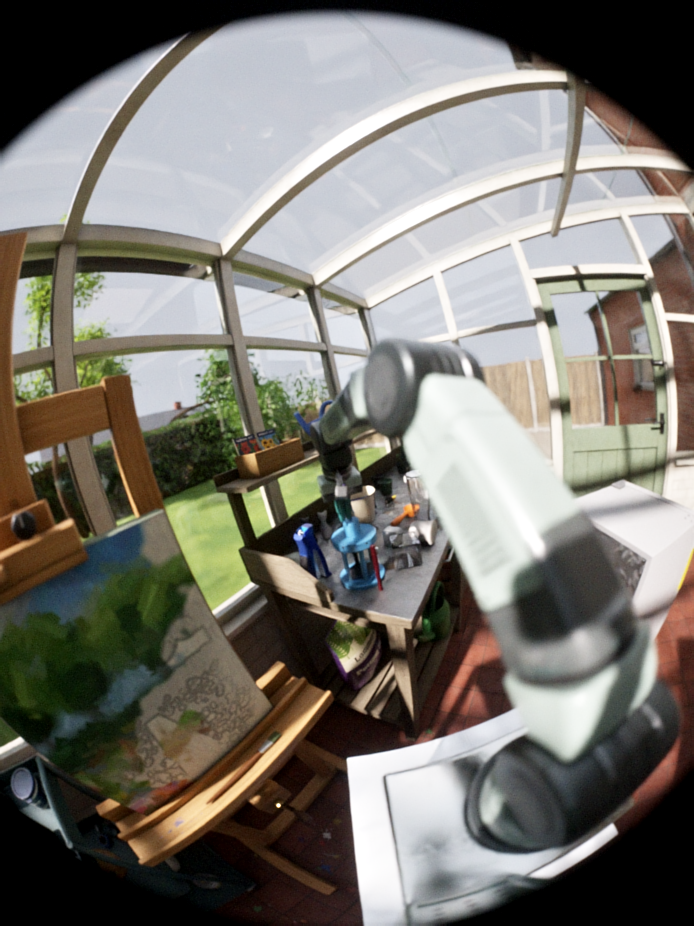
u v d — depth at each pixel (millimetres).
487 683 953
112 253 515
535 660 100
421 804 134
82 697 169
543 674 93
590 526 127
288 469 829
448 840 77
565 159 319
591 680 71
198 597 355
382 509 1194
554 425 1424
